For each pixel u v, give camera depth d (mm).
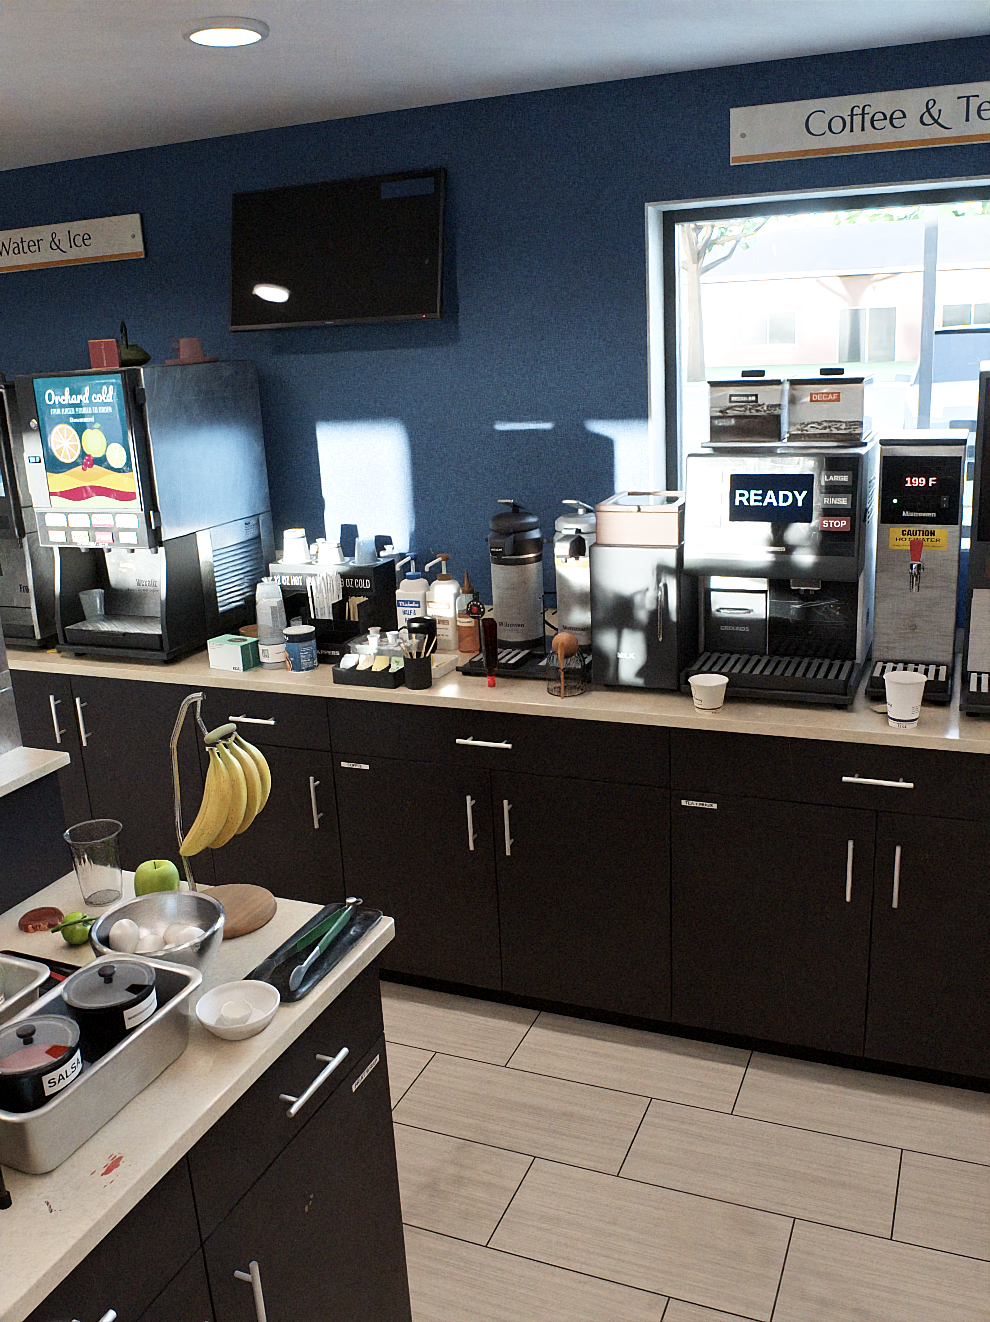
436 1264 2291
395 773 3012
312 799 3098
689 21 2409
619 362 3161
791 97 2807
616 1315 2145
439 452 3450
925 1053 2645
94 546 3228
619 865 2826
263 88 2838
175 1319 1344
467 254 3245
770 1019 2779
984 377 2289
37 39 2262
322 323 3343
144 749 3340
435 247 3186
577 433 3265
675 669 2734
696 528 2642
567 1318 2145
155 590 3438
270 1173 1524
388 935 1751
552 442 3302
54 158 3630
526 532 3042
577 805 2825
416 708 2931
